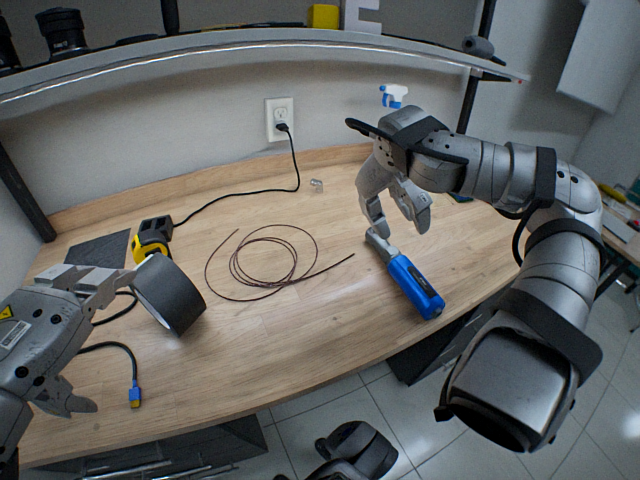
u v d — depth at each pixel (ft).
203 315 1.253
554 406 0.295
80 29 0.739
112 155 1.677
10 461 0.253
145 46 0.831
